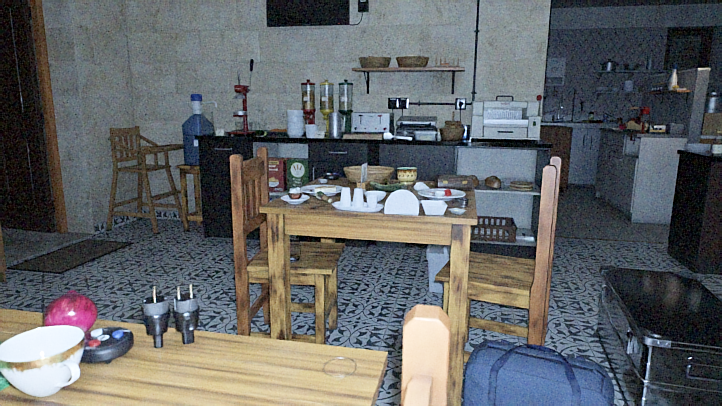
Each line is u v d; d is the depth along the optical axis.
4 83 4.038
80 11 3.931
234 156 1.979
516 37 3.800
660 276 2.273
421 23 3.926
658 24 7.047
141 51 4.483
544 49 3.774
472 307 2.744
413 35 3.957
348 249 3.817
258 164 2.245
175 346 0.764
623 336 1.958
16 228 4.304
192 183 4.634
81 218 4.198
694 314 1.860
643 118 4.672
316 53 4.150
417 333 0.484
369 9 3.990
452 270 1.708
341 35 4.078
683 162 3.580
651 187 4.694
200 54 4.370
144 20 4.417
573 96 7.452
